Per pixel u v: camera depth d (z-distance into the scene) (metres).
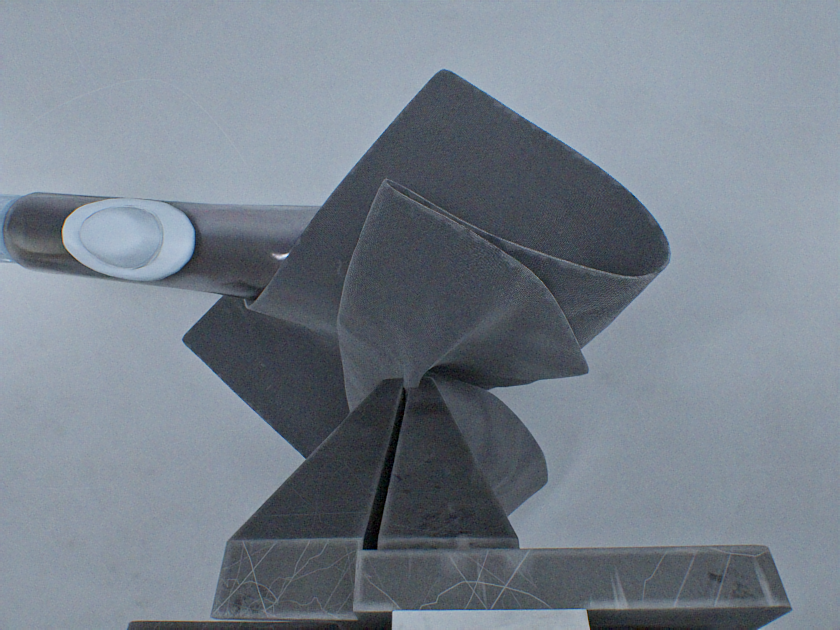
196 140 0.256
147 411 0.261
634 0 0.262
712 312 0.270
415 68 0.259
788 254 0.270
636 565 0.067
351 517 0.082
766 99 0.266
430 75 0.259
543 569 0.067
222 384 0.262
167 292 0.259
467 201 0.162
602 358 0.269
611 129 0.264
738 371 0.272
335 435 0.119
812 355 0.273
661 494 0.273
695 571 0.066
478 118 0.167
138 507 0.263
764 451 0.274
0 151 0.253
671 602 0.064
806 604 0.279
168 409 0.261
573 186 0.161
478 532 0.076
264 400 0.261
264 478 0.264
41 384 0.258
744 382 0.272
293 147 0.258
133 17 0.253
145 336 0.259
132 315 0.258
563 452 0.270
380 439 0.115
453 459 0.103
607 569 0.067
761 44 0.265
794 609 0.278
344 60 0.257
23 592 0.262
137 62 0.253
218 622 0.088
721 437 0.273
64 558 0.262
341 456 0.106
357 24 0.257
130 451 0.261
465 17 0.259
